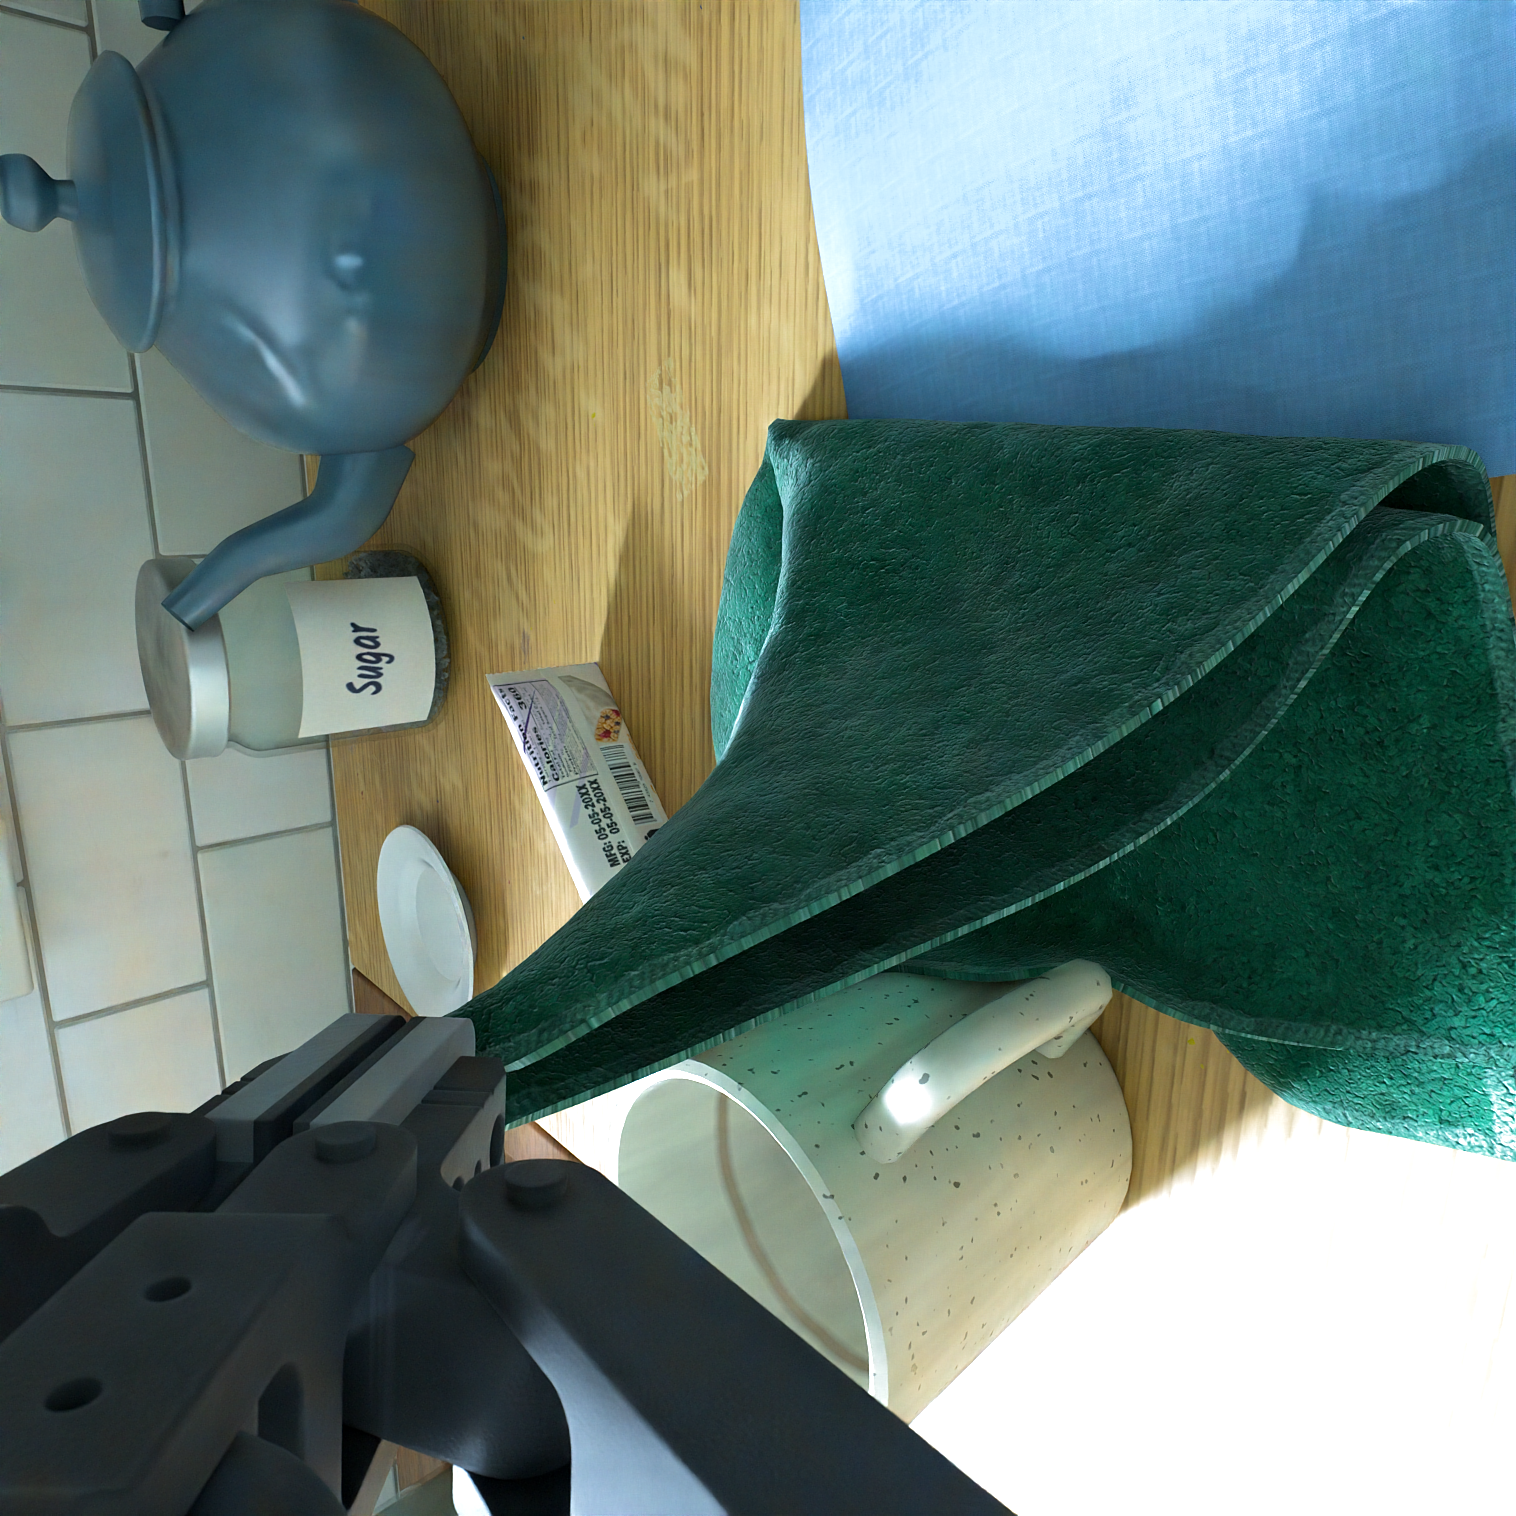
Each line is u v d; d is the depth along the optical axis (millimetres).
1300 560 155
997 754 155
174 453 507
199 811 545
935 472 220
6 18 436
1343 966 189
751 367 287
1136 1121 233
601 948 142
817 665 209
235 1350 54
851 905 182
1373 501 155
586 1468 62
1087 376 214
